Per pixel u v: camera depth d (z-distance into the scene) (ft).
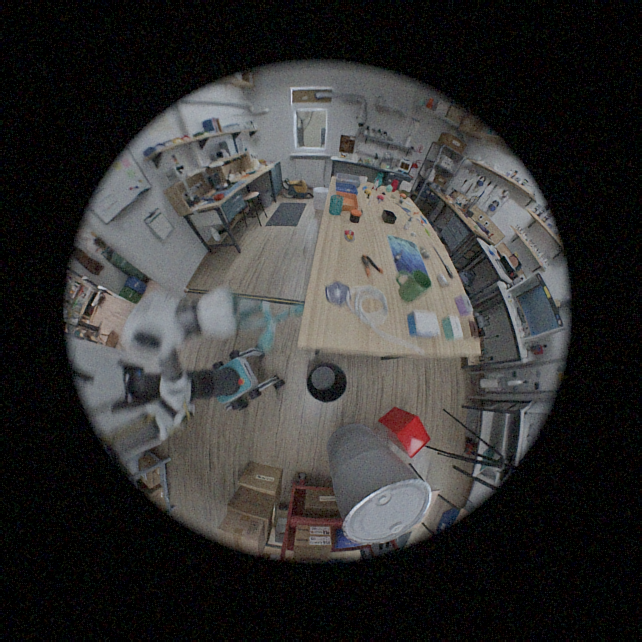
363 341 1.211
